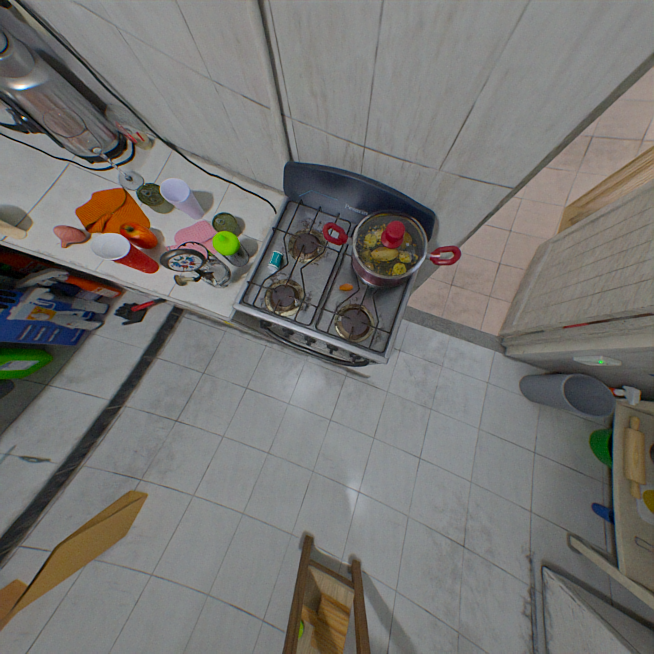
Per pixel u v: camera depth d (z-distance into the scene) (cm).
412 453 149.5
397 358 161.8
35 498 136.0
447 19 38.4
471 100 44.2
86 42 66.6
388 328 67.3
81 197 78.6
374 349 65.9
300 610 105.5
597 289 120.6
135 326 153.0
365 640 107.0
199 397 154.0
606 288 117.2
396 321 66.6
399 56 42.6
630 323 105.3
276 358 160.0
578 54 38.4
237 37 49.8
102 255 64.8
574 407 143.2
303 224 73.8
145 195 75.4
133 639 133.3
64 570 118.3
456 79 42.6
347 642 133.1
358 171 63.1
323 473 146.1
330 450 148.7
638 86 206.3
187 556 138.2
